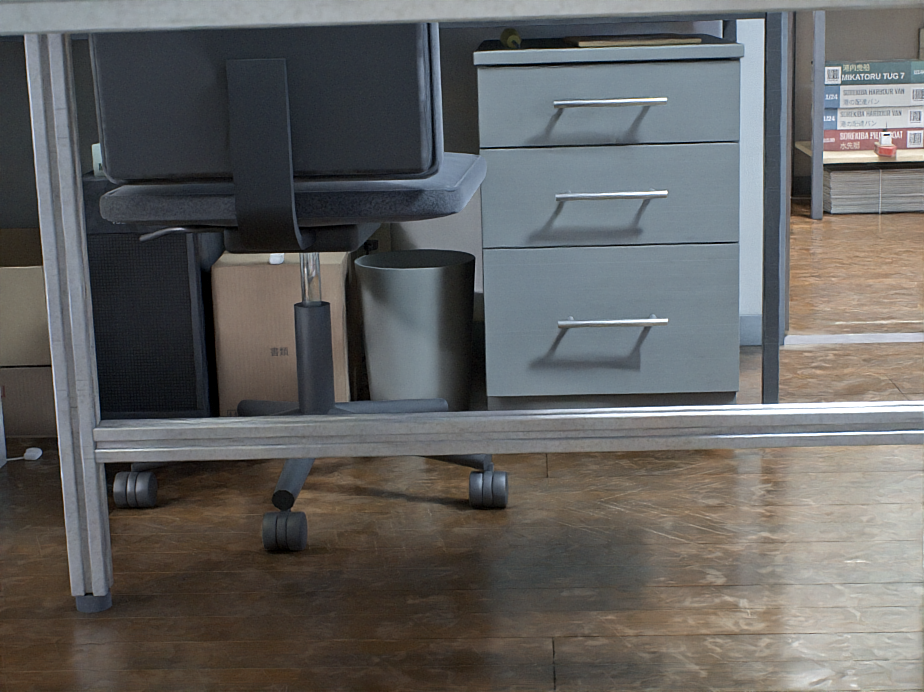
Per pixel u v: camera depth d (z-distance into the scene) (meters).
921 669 1.717
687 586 1.972
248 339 2.717
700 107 2.543
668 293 2.605
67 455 1.909
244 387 2.734
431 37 2.009
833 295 3.728
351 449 1.899
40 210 1.850
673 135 2.553
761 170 3.180
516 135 2.562
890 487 2.327
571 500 2.313
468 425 1.889
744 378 2.984
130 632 1.884
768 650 1.778
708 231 2.582
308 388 2.344
